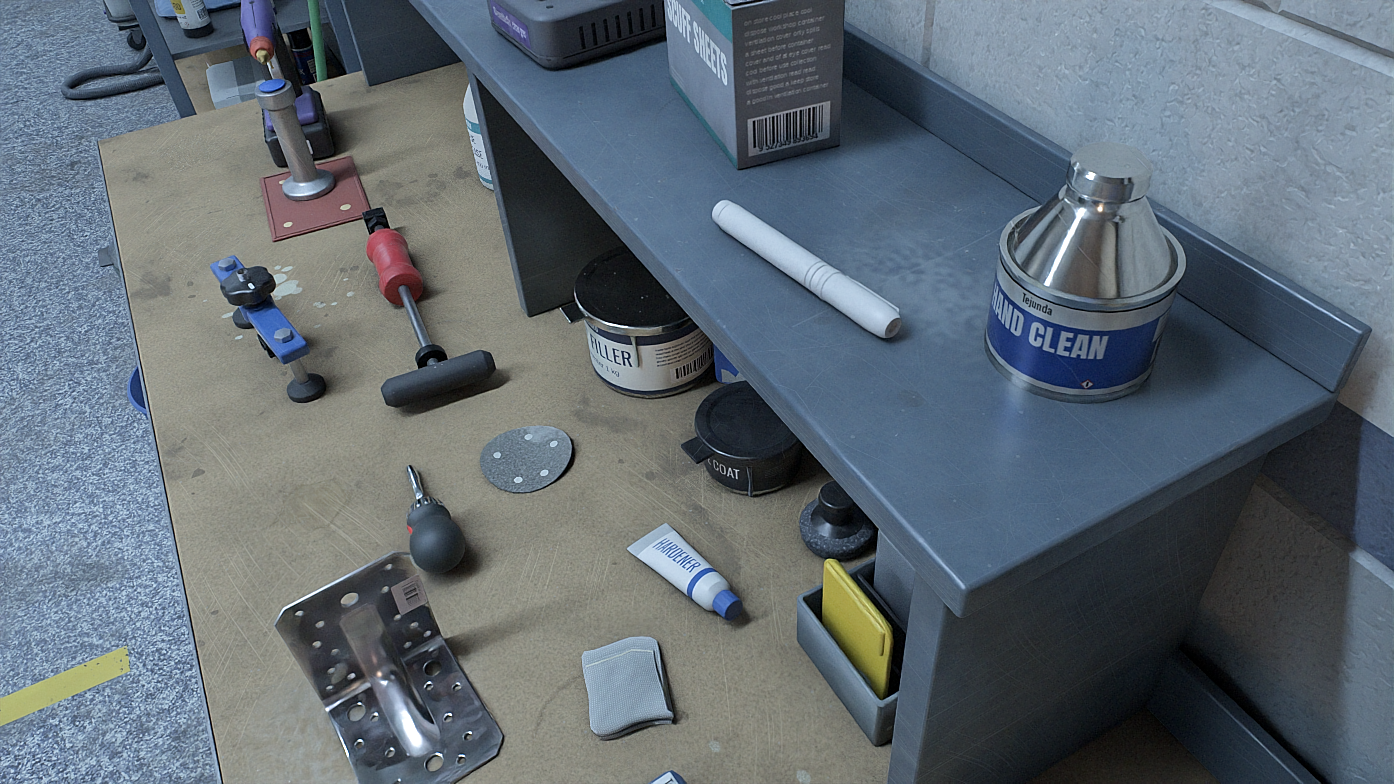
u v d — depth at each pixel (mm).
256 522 815
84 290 2651
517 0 727
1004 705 523
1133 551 486
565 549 776
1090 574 477
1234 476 493
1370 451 465
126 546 1993
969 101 589
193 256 1106
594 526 791
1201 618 608
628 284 881
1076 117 549
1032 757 597
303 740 671
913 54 655
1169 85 488
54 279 2697
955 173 597
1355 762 542
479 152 1137
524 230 930
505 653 711
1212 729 601
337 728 673
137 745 1673
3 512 2080
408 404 908
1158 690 634
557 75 724
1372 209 422
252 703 694
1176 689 618
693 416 876
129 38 3748
